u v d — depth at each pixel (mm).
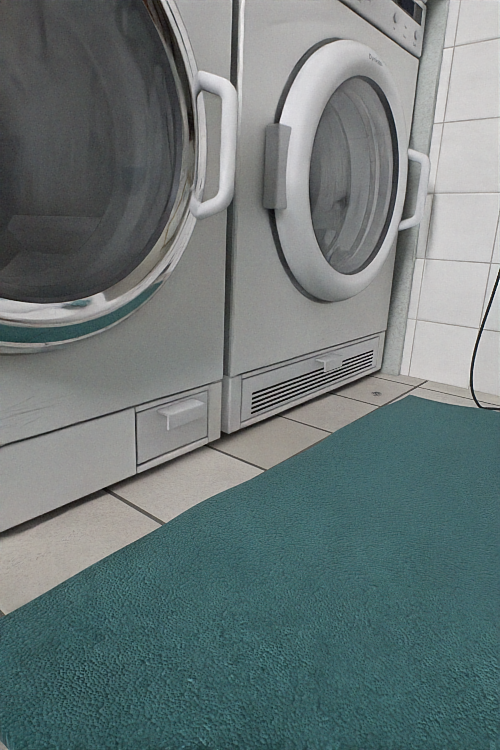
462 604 483
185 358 715
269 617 457
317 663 410
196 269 694
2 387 515
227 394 821
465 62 1058
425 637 441
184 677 391
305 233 803
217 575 508
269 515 614
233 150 575
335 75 772
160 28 522
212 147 669
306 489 678
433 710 373
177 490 683
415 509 645
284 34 732
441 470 757
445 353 1207
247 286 789
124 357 629
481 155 1073
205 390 780
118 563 514
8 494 548
